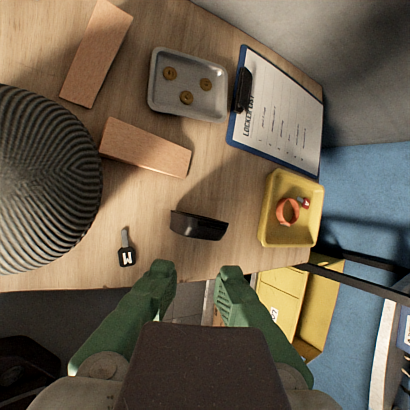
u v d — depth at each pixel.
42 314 0.329
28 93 0.151
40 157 0.137
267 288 0.981
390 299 0.530
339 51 0.402
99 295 0.385
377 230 0.918
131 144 0.277
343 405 0.929
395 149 0.869
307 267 0.797
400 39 0.348
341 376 0.948
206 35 0.354
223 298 0.133
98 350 0.072
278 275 0.936
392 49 0.371
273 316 0.925
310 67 0.485
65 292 0.350
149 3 0.294
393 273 0.831
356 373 0.896
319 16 0.326
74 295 0.359
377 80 0.471
